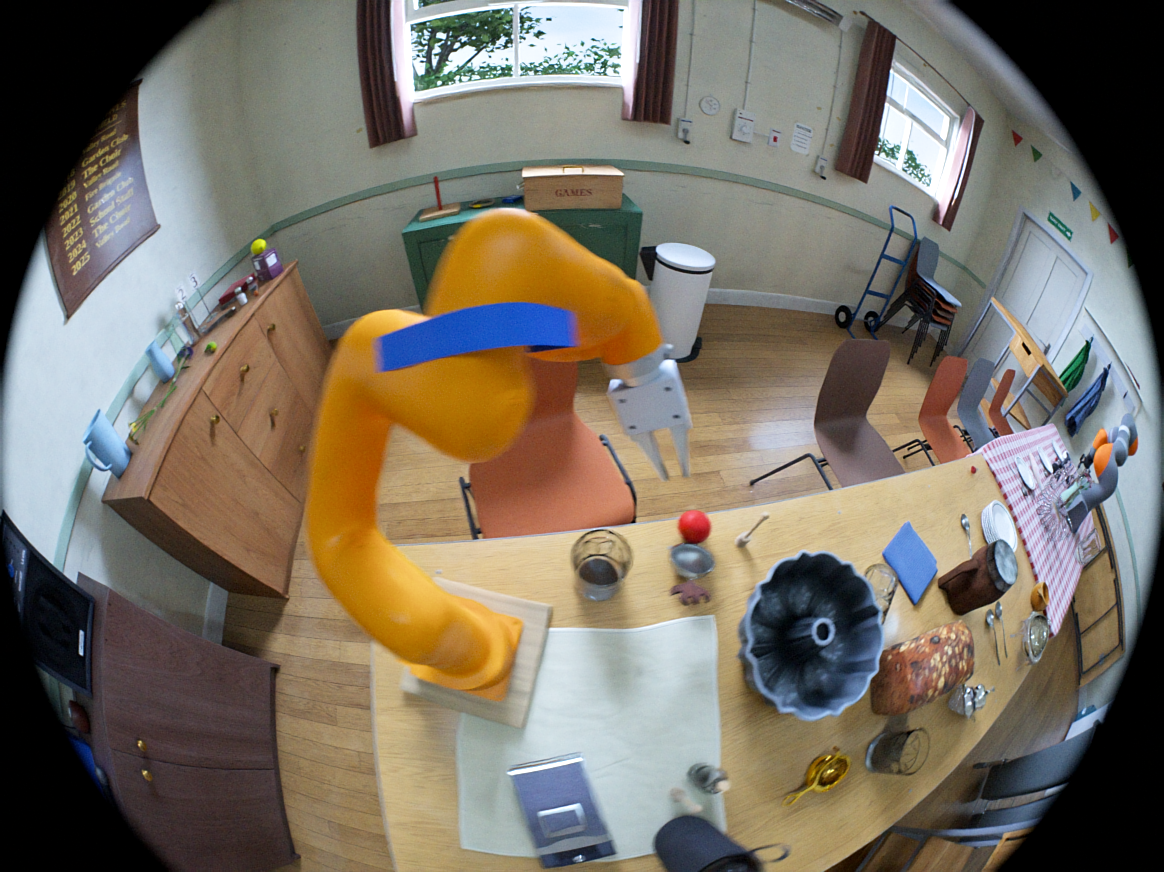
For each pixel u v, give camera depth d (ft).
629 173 5.450
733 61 3.396
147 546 2.145
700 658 1.602
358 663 3.404
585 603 1.786
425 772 1.209
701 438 5.513
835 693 1.319
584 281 0.745
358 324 0.773
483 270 0.573
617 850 1.003
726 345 6.999
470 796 1.157
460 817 1.078
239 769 1.593
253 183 3.556
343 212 4.985
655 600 1.796
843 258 6.938
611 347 1.307
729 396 6.094
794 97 3.809
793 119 4.238
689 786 1.204
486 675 1.304
